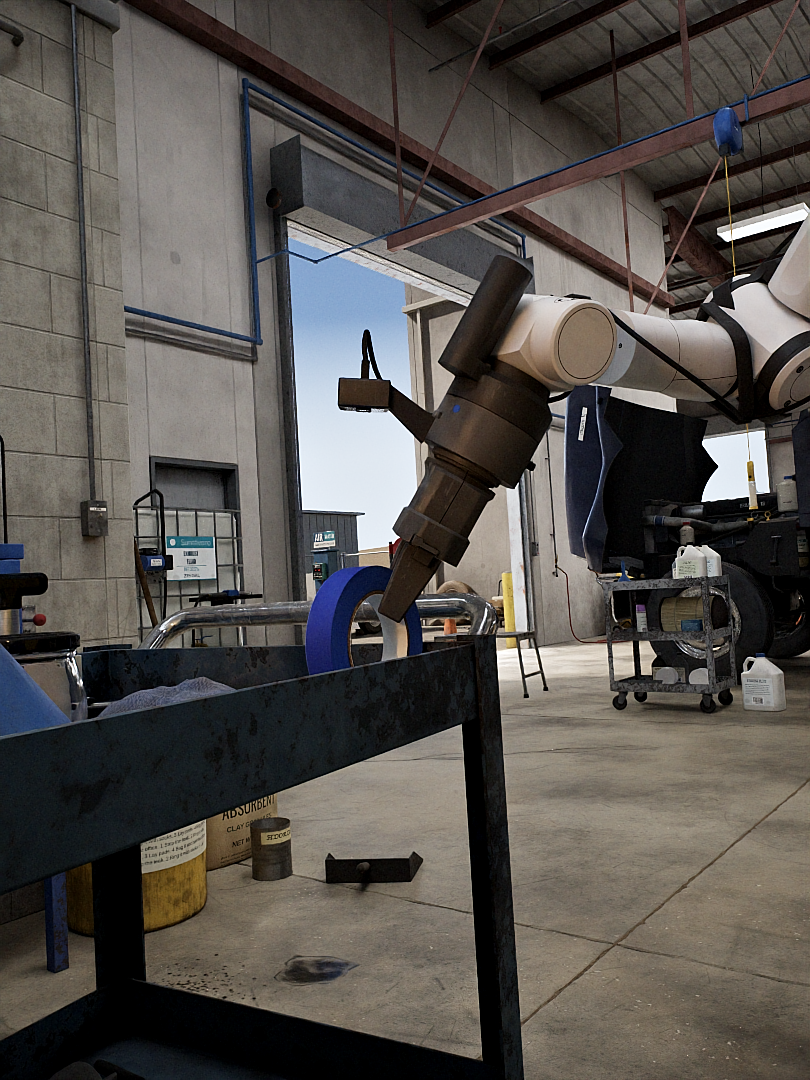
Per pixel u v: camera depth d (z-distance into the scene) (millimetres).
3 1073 803
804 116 14559
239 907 2630
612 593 7500
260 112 8593
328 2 9561
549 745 4896
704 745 4640
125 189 7265
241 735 454
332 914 2528
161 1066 850
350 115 9403
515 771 4281
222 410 7905
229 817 3030
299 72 8808
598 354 682
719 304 834
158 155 7563
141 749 396
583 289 14104
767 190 16975
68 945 2413
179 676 894
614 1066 1660
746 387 794
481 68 12080
